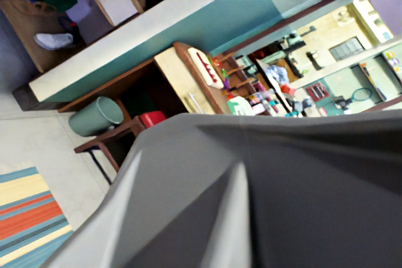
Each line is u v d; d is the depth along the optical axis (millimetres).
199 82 1567
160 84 2101
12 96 1666
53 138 1732
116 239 52
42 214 1436
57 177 1615
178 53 1597
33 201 1436
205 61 1726
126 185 62
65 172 1672
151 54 1636
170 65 1616
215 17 1511
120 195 59
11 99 1650
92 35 2230
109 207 56
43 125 1726
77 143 1855
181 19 1383
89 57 1530
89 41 2242
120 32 1469
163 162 63
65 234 1473
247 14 1644
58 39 1859
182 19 1384
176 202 51
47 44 1817
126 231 52
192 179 54
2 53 1771
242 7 1527
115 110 1956
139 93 2177
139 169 65
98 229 51
